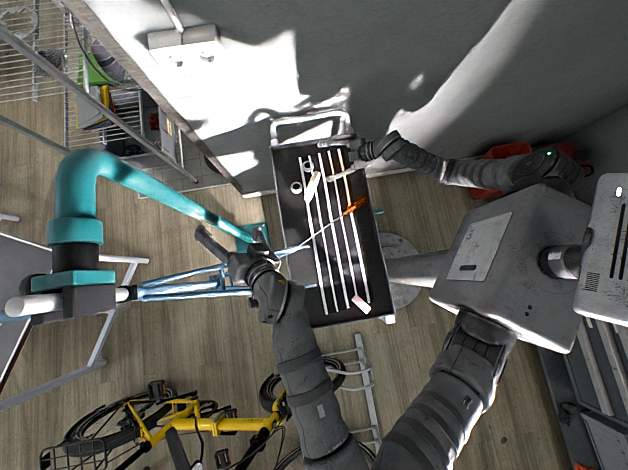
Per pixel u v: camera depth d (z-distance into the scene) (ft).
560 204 1.729
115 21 1.888
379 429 5.328
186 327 5.672
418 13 2.236
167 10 1.832
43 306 1.169
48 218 6.091
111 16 1.851
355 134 3.320
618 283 1.093
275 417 3.716
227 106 2.979
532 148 6.152
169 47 1.988
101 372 5.517
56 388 5.465
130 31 1.975
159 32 2.009
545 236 1.692
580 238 1.690
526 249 1.678
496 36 2.636
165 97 2.681
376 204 6.142
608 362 3.849
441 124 4.285
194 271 2.075
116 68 3.060
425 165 2.902
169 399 4.386
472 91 3.511
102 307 1.405
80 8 1.764
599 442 4.657
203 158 6.330
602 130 5.220
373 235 3.165
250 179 5.196
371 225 3.186
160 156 4.776
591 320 3.991
